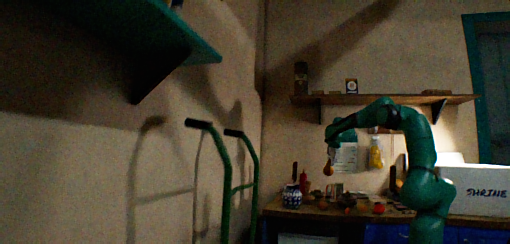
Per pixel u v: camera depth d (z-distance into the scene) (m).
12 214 0.311
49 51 0.372
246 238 1.564
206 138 1.018
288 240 1.231
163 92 0.733
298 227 1.335
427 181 0.627
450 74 1.450
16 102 0.321
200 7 0.941
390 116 0.791
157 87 0.704
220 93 1.154
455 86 1.427
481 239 0.811
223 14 1.172
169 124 0.766
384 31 1.672
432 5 1.550
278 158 1.834
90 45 0.462
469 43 1.418
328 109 1.755
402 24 1.624
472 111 1.364
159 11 0.389
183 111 0.847
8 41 0.307
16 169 0.320
